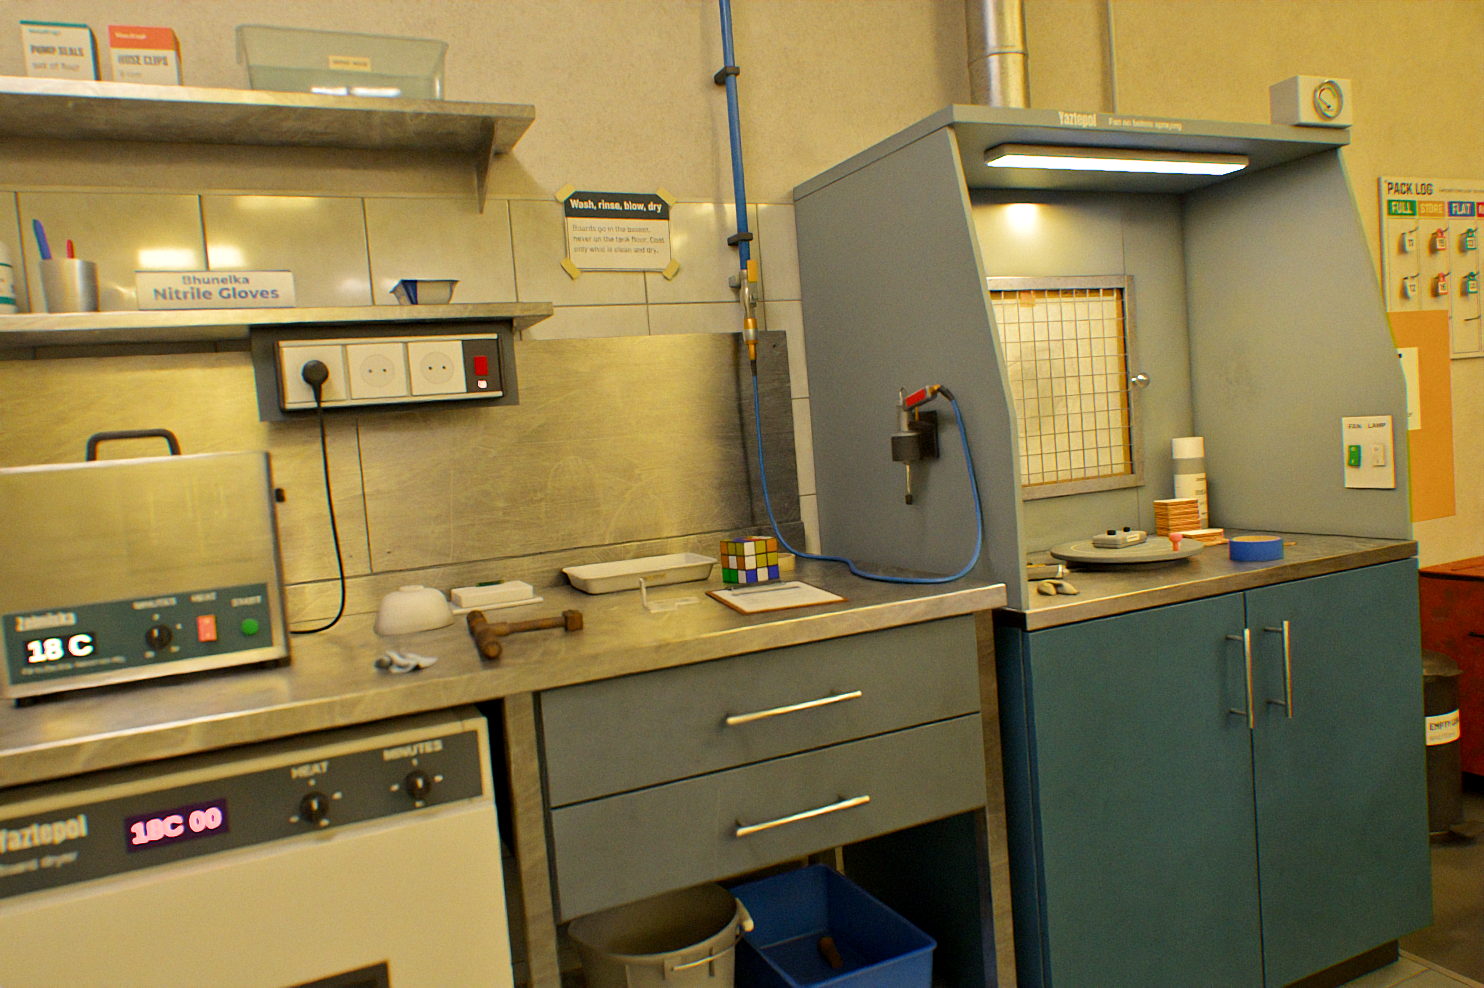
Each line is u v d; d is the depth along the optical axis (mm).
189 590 1322
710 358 2076
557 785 1307
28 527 1249
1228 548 2071
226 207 1722
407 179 1839
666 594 1740
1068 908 1649
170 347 1693
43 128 1561
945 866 1876
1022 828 1663
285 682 1283
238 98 1524
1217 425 2359
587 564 1967
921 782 1535
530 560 1922
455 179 1873
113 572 1287
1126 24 2515
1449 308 3029
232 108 1541
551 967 1320
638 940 1718
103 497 1281
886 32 2237
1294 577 1846
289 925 1176
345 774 1222
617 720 1338
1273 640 1828
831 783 1471
